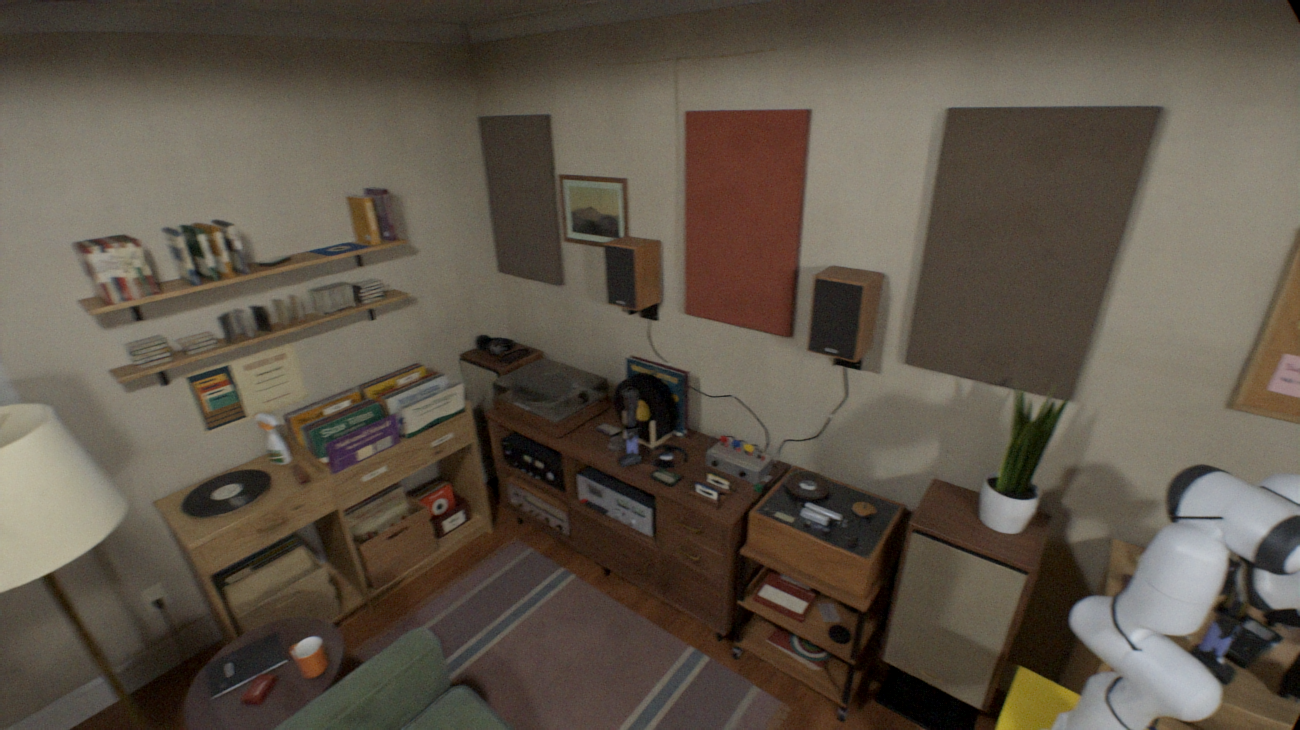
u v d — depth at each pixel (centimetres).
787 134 193.5
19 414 129.9
